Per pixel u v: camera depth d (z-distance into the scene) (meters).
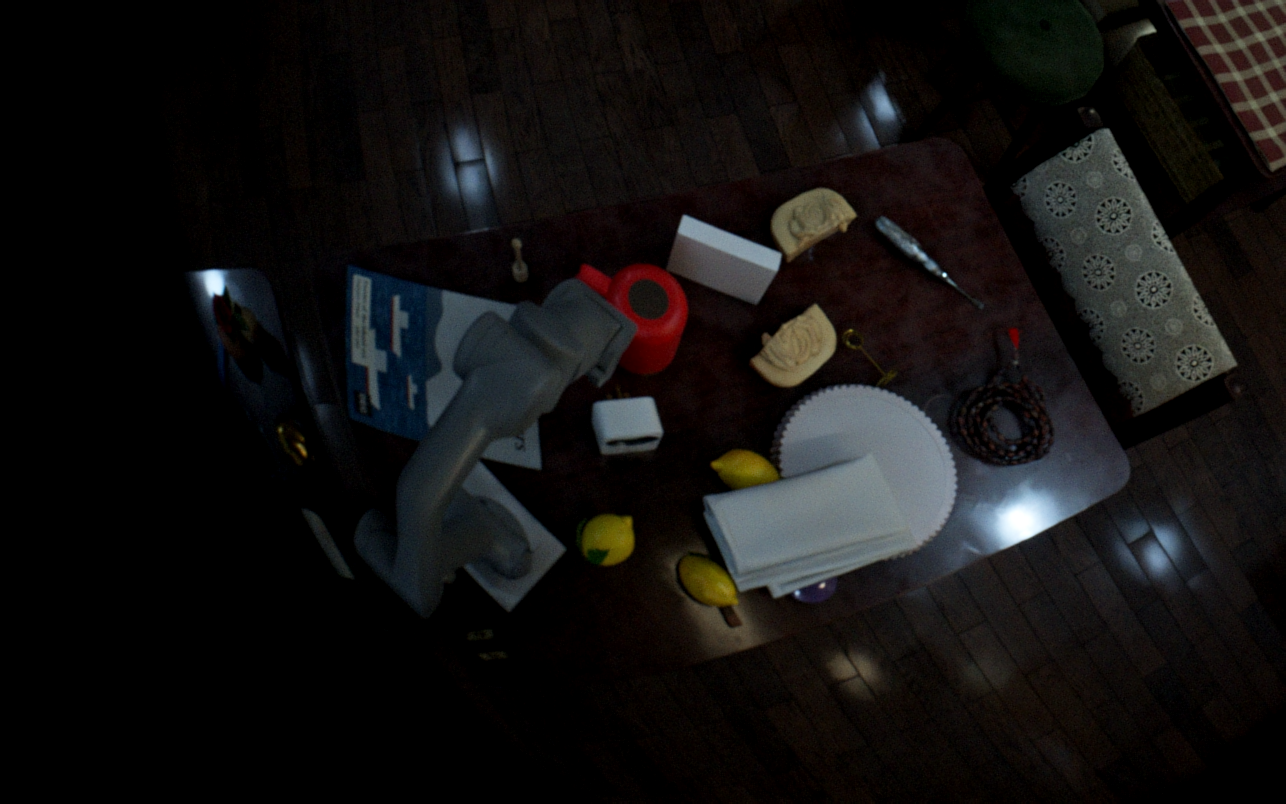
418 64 1.579
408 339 0.805
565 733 0.886
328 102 1.384
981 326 1.280
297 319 1.081
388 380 0.753
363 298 0.790
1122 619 1.669
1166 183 2.269
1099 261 1.332
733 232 1.170
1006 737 1.367
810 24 2.224
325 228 1.242
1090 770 1.376
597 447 0.889
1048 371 1.287
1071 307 1.363
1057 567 1.691
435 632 0.858
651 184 1.767
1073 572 1.699
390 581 0.329
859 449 1.053
